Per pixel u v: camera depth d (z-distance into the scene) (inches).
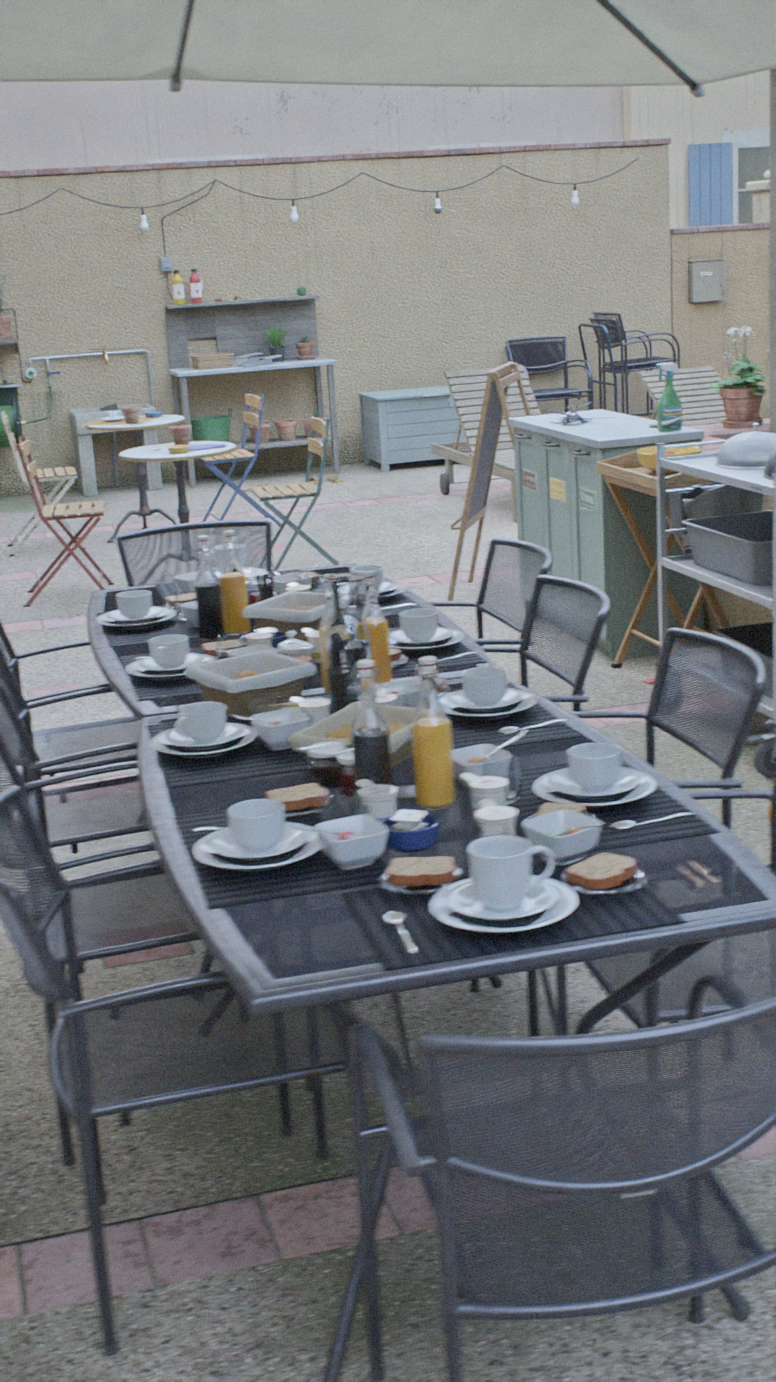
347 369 512.78
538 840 104.00
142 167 481.58
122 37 170.55
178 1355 105.76
